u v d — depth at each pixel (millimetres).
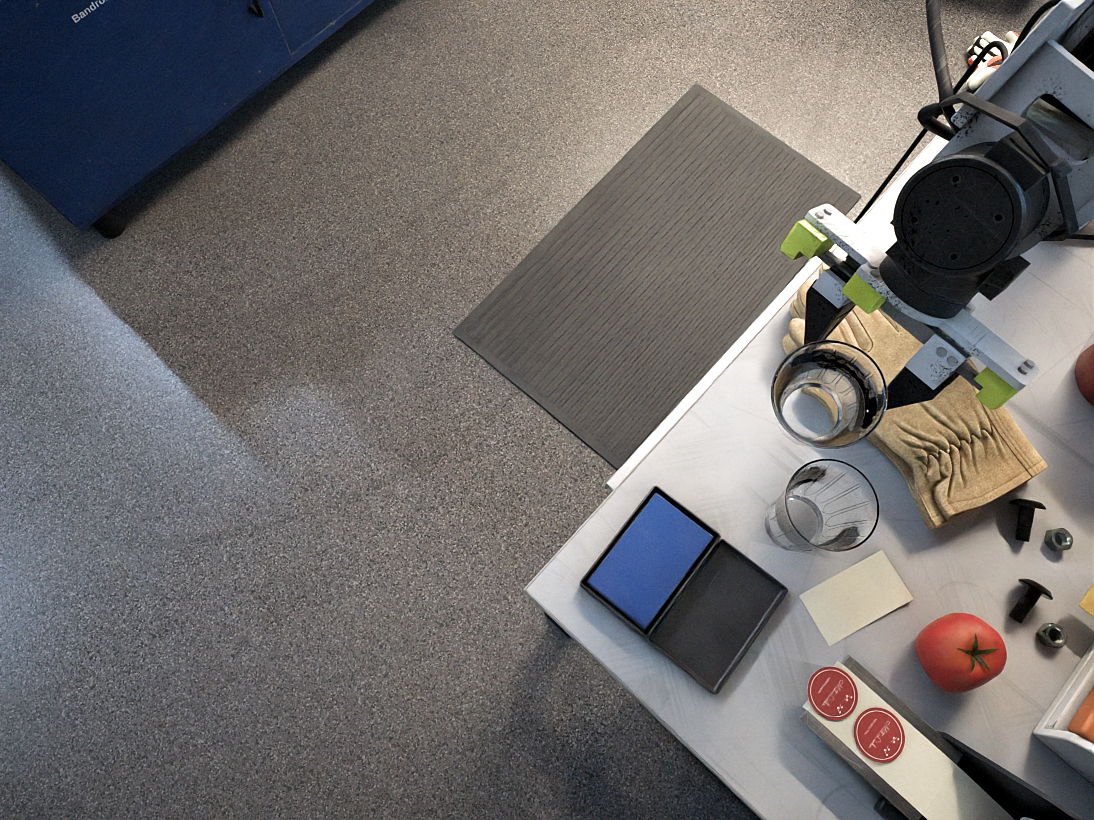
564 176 1827
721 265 1753
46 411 1638
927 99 1903
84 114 1474
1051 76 344
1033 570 665
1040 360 725
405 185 1816
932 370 460
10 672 1477
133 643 1495
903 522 677
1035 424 706
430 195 1808
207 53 1593
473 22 1965
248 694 1469
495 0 1987
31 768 1426
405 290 1732
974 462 657
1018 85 353
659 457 693
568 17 1972
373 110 1880
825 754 619
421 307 1719
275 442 1621
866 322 688
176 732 1447
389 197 1805
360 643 1499
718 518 677
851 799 609
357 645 1498
